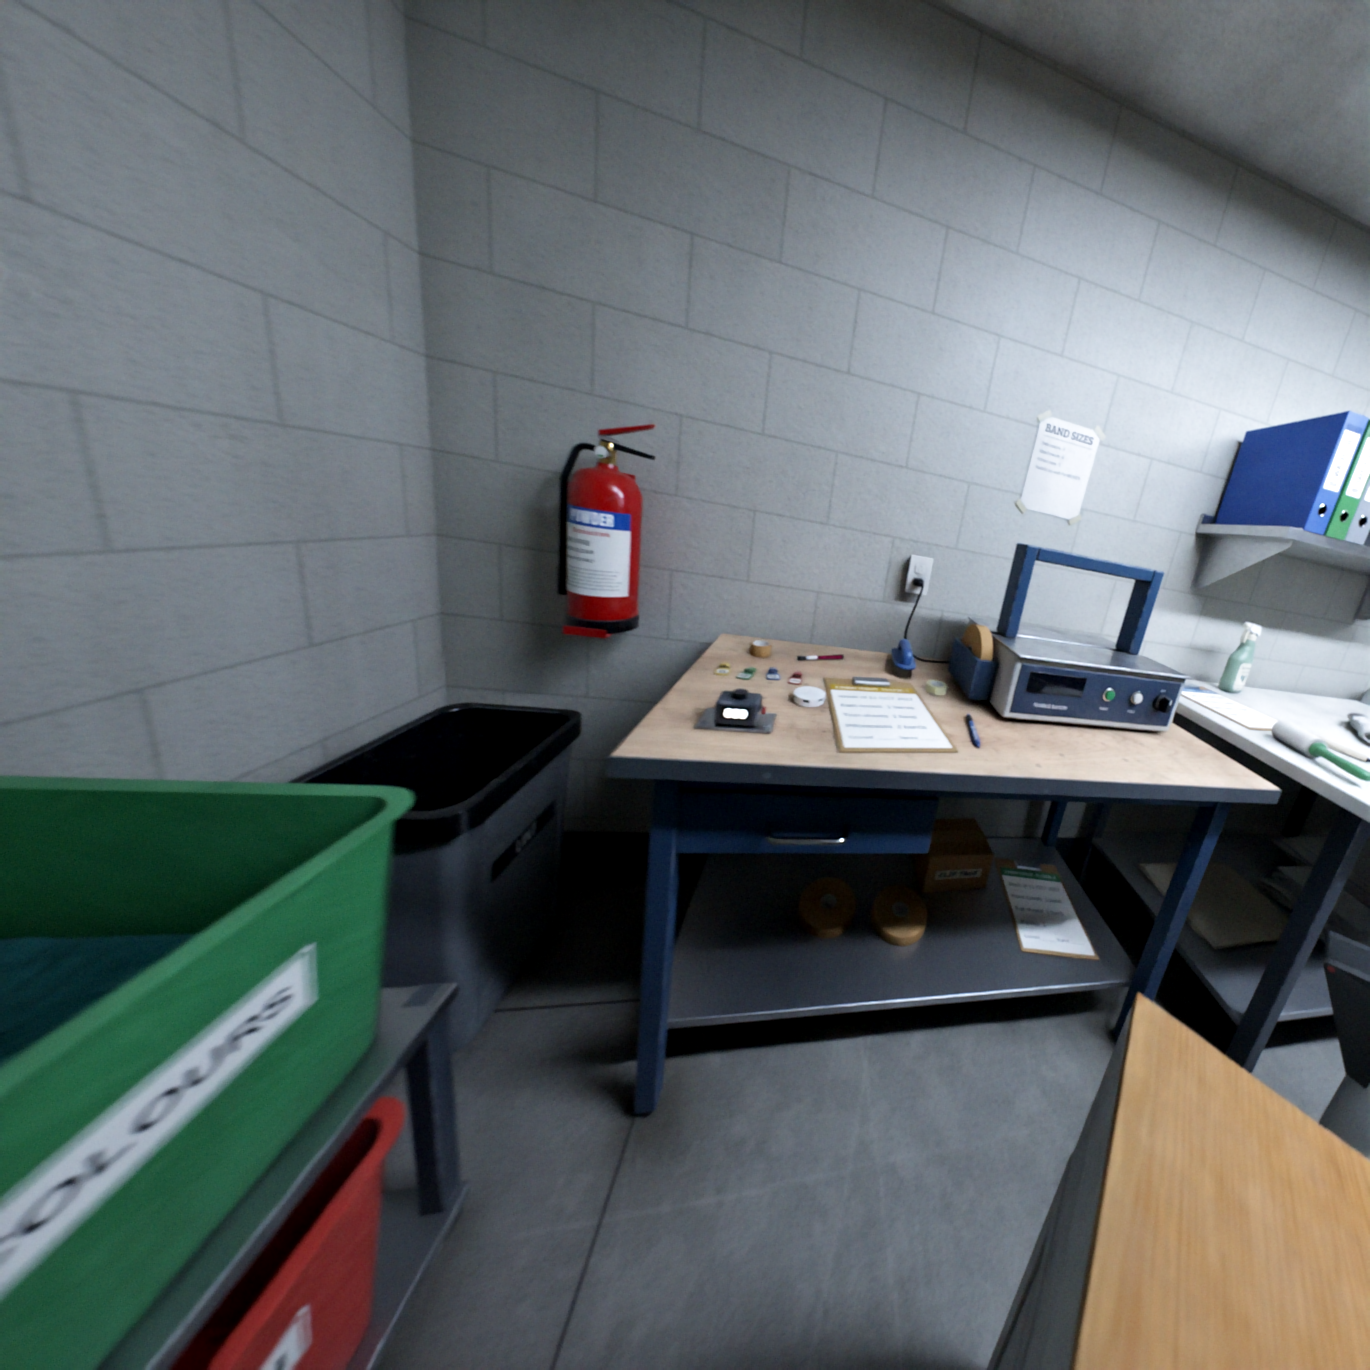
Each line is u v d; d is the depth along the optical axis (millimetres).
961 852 1235
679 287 978
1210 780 853
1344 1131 691
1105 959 1126
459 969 808
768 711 780
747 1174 776
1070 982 1046
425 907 747
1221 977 1097
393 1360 563
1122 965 1119
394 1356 566
